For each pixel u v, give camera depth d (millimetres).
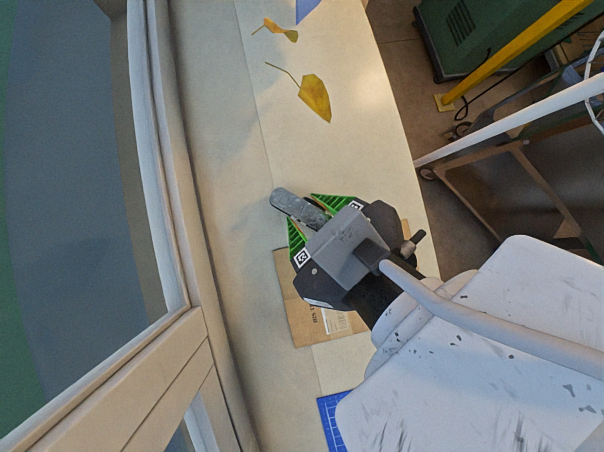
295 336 333
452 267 1116
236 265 343
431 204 1131
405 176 350
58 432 91
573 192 556
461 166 940
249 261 343
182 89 356
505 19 672
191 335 244
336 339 337
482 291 50
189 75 358
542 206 933
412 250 129
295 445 329
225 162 350
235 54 360
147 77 291
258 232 345
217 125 353
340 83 357
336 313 335
